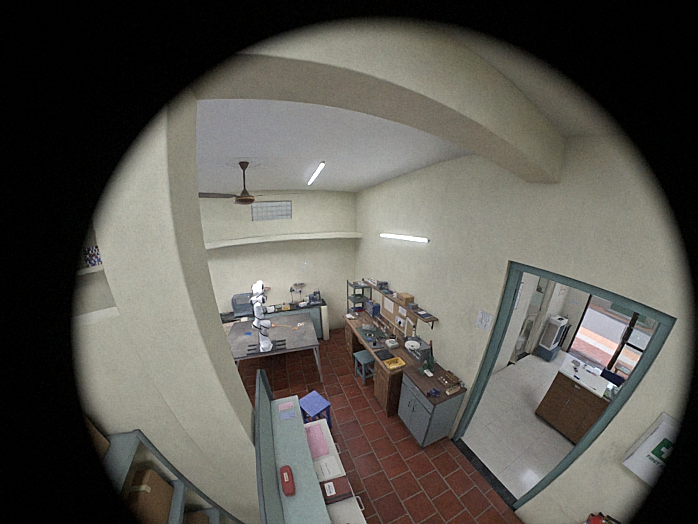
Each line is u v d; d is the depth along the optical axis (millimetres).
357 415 2684
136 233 298
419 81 412
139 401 465
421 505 1651
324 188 3292
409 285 2685
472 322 1839
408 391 2276
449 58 392
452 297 2022
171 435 568
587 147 682
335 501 989
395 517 1545
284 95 418
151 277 356
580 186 803
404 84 405
